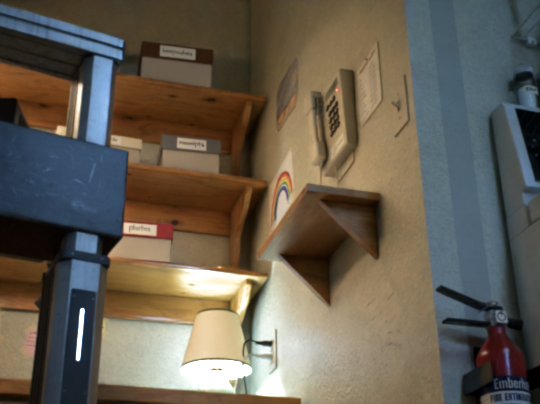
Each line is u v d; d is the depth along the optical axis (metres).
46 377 1.314
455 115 1.805
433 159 1.738
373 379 1.817
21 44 1.559
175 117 3.027
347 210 1.893
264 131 2.959
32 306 2.634
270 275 2.671
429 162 1.731
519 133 1.734
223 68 3.247
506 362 1.475
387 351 1.766
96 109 1.539
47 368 1.320
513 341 1.606
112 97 1.574
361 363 1.890
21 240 1.456
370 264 1.909
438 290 1.548
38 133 1.461
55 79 2.820
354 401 1.903
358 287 1.961
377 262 1.872
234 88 3.222
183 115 3.017
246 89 3.236
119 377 2.635
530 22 1.991
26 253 1.503
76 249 1.413
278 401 2.166
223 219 2.950
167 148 2.779
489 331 1.535
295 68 2.678
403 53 1.873
